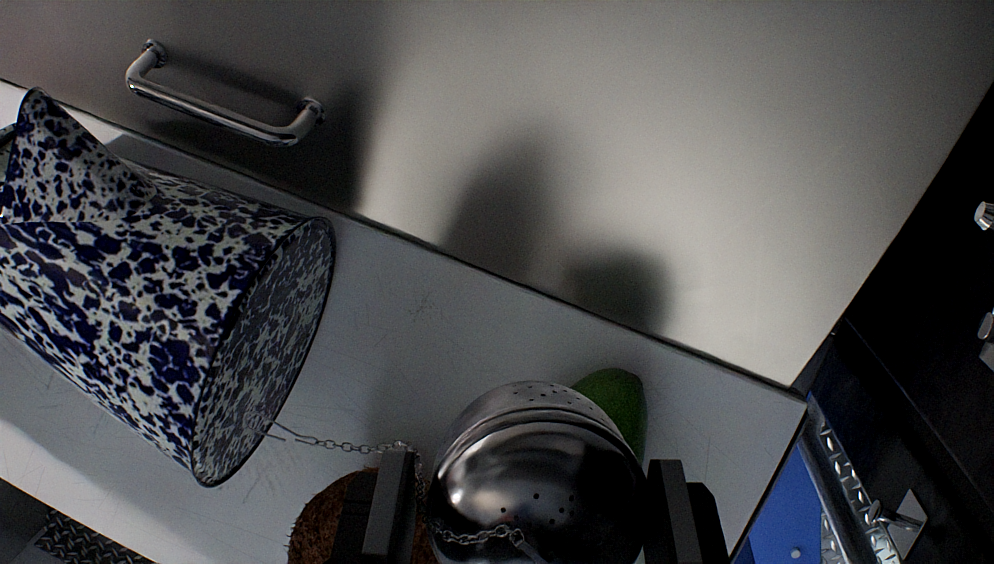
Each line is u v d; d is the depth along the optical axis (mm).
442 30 439
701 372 528
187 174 533
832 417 564
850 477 1582
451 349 541
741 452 537
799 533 1605
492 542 189
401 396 551
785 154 432
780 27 391
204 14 467
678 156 450
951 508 373
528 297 528
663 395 534
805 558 1616
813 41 391
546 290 530
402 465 204
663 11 403
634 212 479
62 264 420
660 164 456
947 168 512
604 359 532
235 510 585
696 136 440
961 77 377
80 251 420
